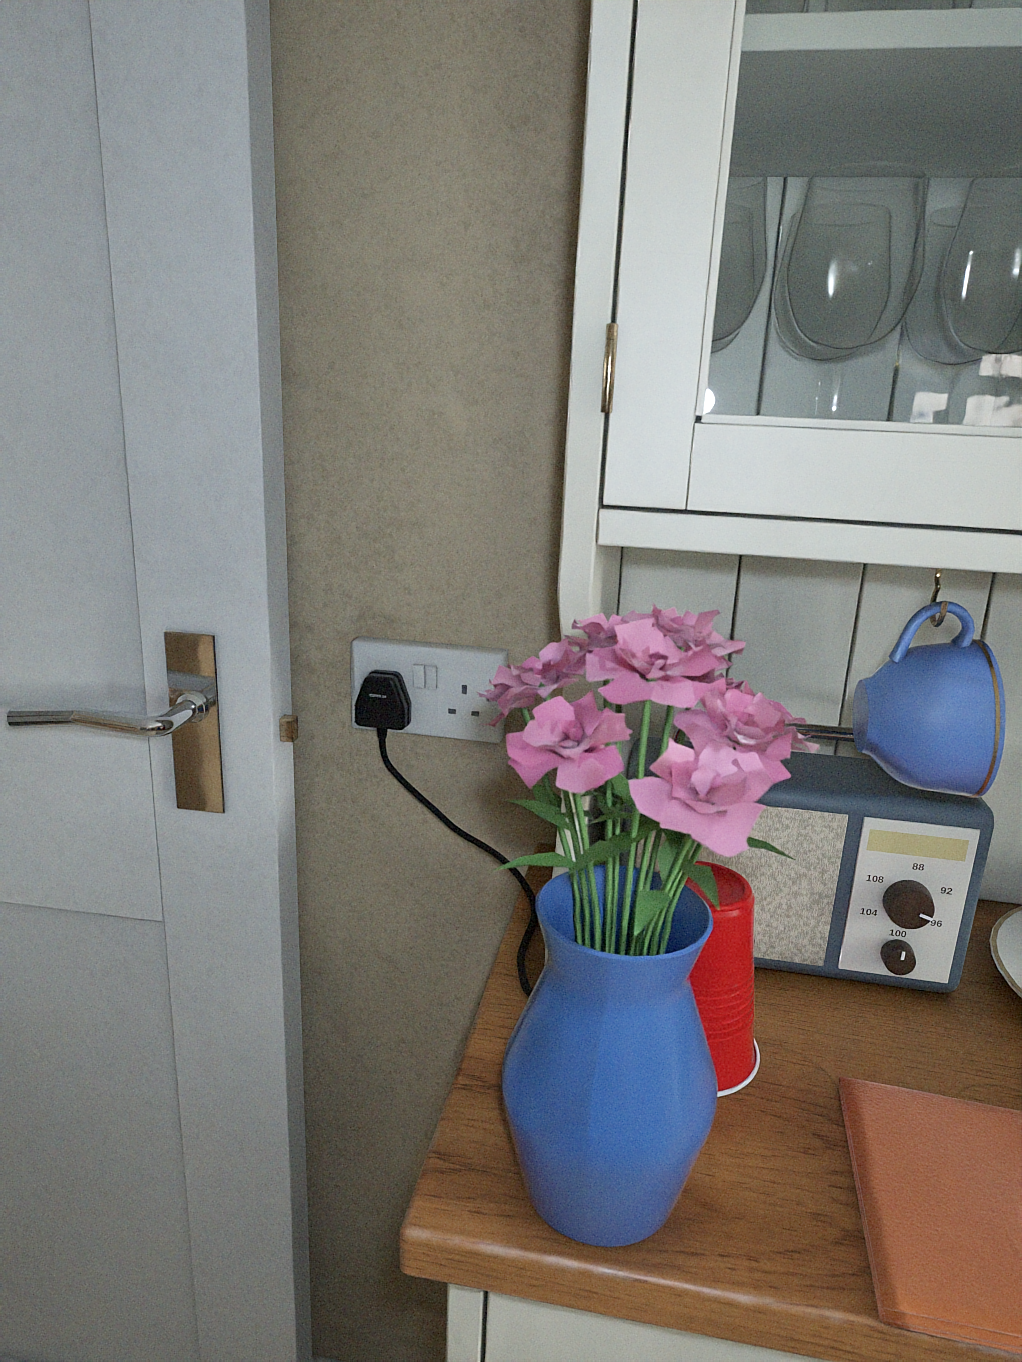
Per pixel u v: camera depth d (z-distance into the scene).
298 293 0.753
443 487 0.777
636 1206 0.405
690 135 0.421
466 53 0.680
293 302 0.755
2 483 0.669
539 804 0.417
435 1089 0.963
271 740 0.683
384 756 0.814
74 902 0.753
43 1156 0.862
